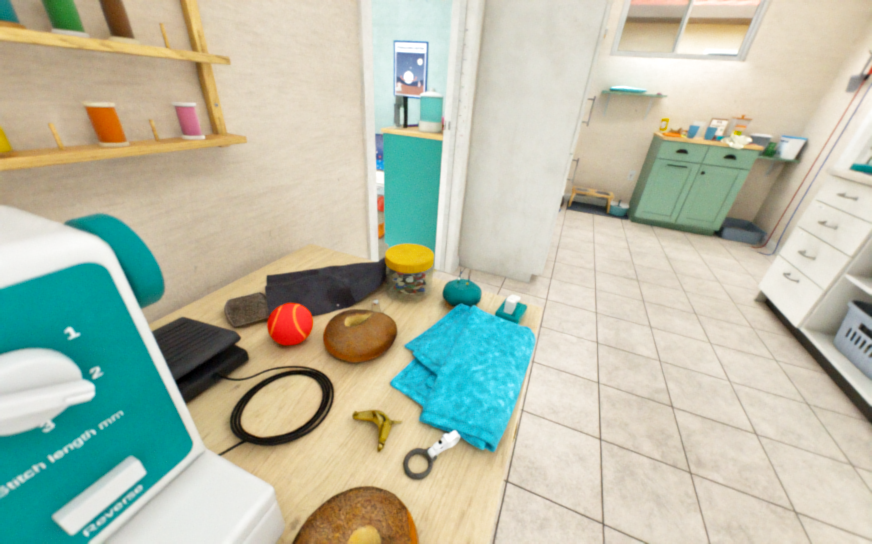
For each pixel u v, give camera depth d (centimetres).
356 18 84.0
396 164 212.4
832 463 121.8
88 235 18.2
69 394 16.3
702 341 180.9
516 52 168.1
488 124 188.2
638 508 103.0
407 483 34.6
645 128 355.9
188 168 55.8
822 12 276.3
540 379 147.3
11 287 15.3
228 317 53.7
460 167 191.6
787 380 158.9
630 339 177.6
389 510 28.5
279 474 34.4
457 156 189.5
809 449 126.3
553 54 162.7
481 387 42.6
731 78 314.1
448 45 366.8
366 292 61.0
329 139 85.5
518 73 171.8
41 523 18.5
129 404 21.3
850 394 151.1
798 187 298.2
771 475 115.9
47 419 16.6
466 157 192.4
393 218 231.5
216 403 41.1
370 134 99.3
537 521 97.7
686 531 98.4
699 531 98.7
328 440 38.0
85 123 43.0
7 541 17.3
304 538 26.6
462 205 213.6
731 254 298.2
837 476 117.5
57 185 42.0
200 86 54.5
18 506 17.4
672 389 148.1
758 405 143.7
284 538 29.6
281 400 42.2
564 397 139.4
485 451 38.3
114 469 21.3
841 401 149.6
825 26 278.9
